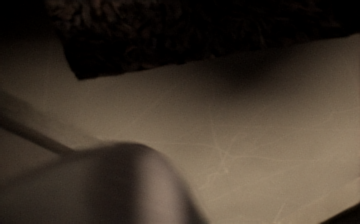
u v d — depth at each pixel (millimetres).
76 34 290
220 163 395
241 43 302
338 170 408
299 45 340
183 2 283
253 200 421
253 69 348
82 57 299
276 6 288
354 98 368
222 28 294
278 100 365
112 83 347
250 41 301
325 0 290
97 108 357
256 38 300
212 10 287
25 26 318
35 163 375
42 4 310
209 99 360
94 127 367
